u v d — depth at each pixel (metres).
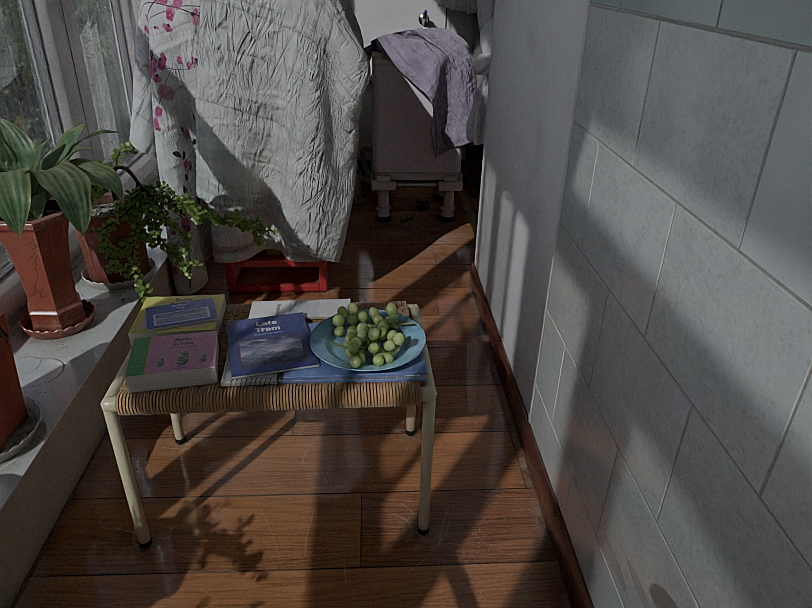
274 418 1.646
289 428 1.613
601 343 1.046
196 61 1.837
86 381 1.477
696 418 0.741
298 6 1.760
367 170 3.160
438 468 1.498
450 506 1.394
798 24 0.555
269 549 1.281
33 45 1.880
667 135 0.806
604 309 1.034
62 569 1.225
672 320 0.799
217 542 1.293
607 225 1.015
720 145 0.684
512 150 1.696
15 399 1.289
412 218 2.923
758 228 0.619
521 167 1.598
